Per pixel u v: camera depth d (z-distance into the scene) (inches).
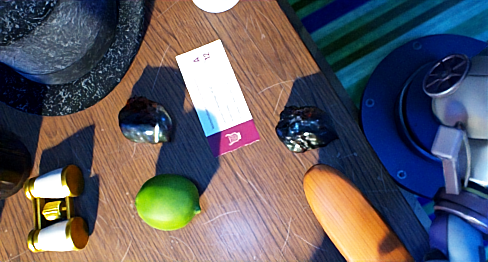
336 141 20.58
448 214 15.43
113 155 21.23
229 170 20.69
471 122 14.23
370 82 55.19
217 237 20.15
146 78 21.84
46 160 21.42
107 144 21.35
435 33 57.67
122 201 20.78
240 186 20.51
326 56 58.23
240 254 19.93
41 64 19.57
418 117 50.23
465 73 14.25
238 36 21.91
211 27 22.10
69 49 19.66
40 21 16.63
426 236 19.51
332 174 18.47
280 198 20.27
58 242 19.29
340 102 20.92
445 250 14.68
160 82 21.75
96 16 20.35
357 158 20.36
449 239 14.77
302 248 19.79
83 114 21.73
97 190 20.96
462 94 14.21
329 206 18.20
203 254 20.05
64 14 17.67
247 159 20.72
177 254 20.14
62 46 19.09
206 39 22.00
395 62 55.43
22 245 20.73
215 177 20.67
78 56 20.58
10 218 21.01
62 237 19.22
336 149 20.51
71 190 19.83
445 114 15.02
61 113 21.68
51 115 21.67
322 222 18.21
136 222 20.54
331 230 18.04
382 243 17.77
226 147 20.87
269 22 21.93
